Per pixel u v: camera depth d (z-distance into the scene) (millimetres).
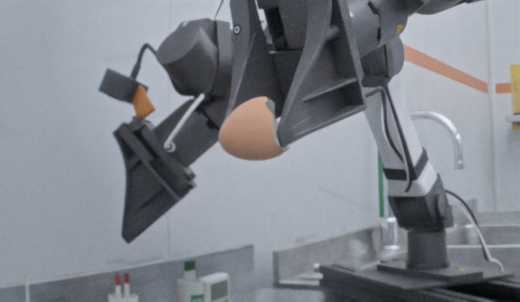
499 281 1093
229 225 1388
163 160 761
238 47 586
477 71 3805
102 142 1064
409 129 1125
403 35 2611
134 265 1003
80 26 1043
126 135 755
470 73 3636
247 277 1292
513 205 3907
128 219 758
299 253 1487
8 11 904
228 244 1376
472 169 3506
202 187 1315
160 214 754
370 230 1895
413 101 2659
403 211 1151
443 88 3094
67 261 952
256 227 1489
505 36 4096
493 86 4060
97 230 1025
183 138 777
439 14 3135
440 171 2936
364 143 2144
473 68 3714
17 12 920
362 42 617
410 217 1150
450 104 3188
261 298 1200
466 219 2806
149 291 1015
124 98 742
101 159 1056
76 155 1004
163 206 765
